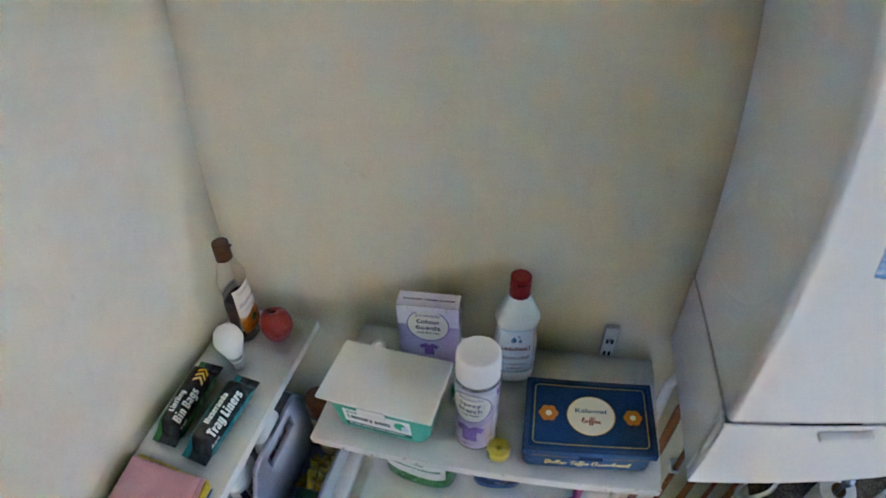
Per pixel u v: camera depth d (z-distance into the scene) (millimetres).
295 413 1055
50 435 530
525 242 819
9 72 428
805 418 518
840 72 351
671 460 1079
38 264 521
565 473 713
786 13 458
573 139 702
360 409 712
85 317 613
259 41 704
